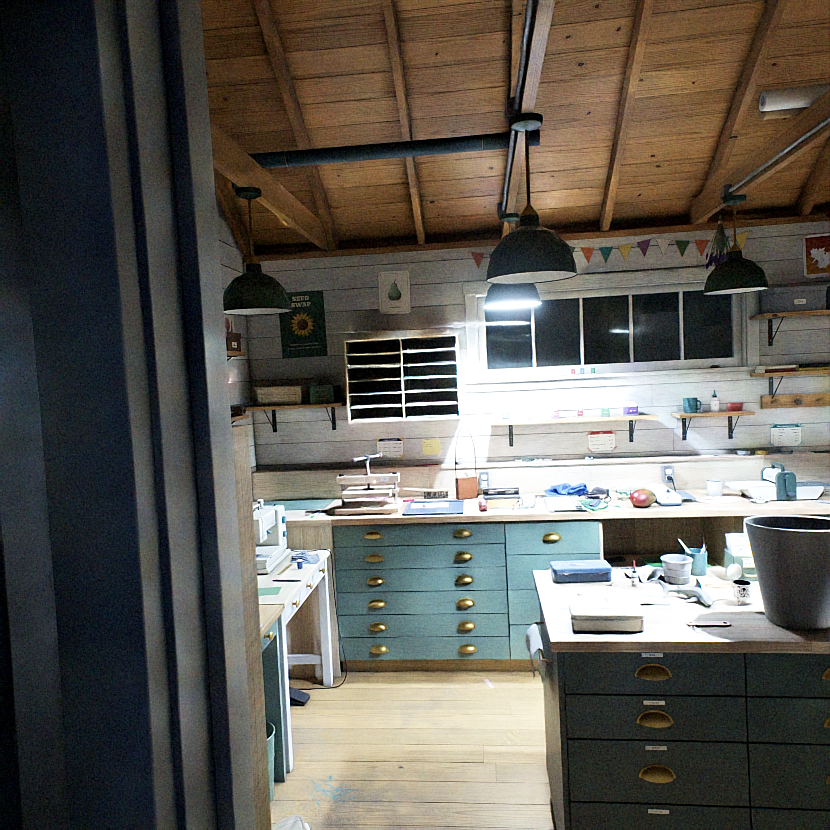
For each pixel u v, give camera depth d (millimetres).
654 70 3383
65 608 440
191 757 483
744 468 4066
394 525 3716
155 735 446
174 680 466
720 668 1978
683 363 4209
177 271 490
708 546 4126
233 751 522
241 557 878
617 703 2014
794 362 4092
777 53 3310
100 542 435
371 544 3737
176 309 486
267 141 3767
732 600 2250
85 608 439
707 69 3379
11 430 342
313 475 4335
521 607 3676
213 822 516
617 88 3466
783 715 1969
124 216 433
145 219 448
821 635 1948
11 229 351
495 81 3439
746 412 3966
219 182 3923
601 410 4130
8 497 337
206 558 509
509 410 4281
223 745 517
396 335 4321
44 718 360
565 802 2050
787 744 1974
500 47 3288
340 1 3116
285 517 3575
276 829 1806
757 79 3299
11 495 339
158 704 451
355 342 4159
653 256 4131
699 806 2011
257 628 928
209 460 503
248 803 588
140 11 457
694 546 4214
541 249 2120
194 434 503
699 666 1983
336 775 2882
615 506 3687
